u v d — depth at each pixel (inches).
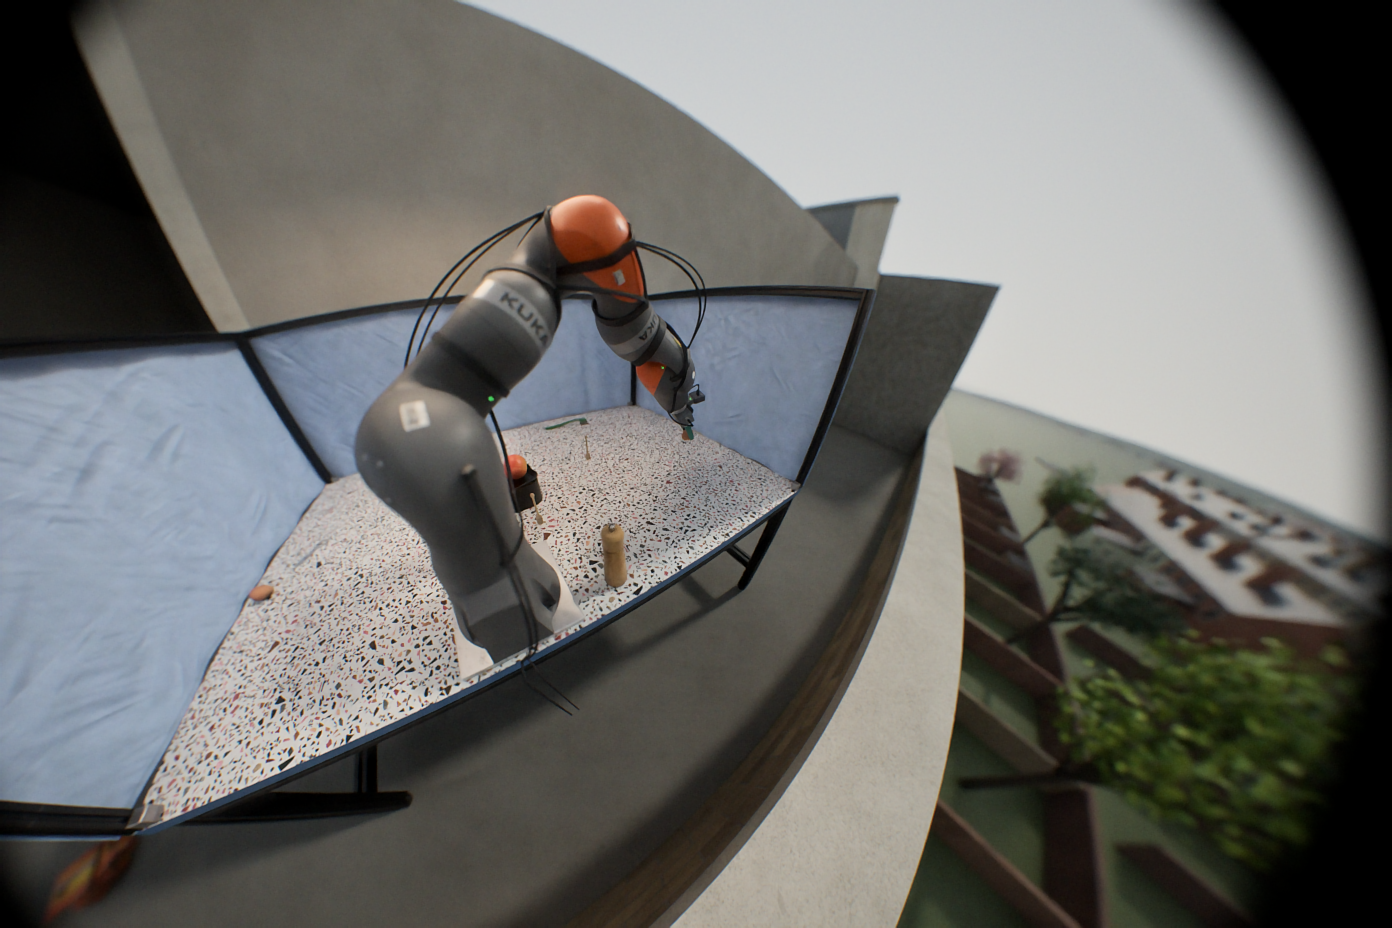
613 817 23.25
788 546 65.00
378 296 28.49
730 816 17.53
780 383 34.46
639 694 36.73
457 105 19.16
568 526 28.12
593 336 52.72
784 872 9.61
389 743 25.55
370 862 14.45
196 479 12.48
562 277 13.25
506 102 21.70
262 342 19.95
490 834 20.05
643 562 24.38
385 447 7.52
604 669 39.84
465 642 16.16
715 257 60.39
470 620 12.35
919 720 15.81
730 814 17.87
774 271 75.32
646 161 37.47
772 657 41.39
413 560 22.44
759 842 11.19
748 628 46.40
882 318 114.77
